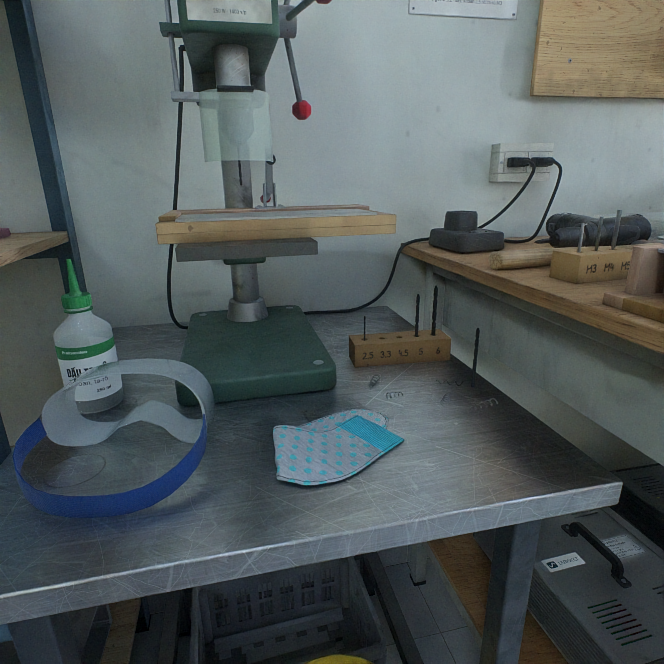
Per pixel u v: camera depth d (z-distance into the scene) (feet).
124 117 2.423
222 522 1.137
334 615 3.379
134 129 2.451
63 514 1.163
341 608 3.389
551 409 3.718
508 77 2.805
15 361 2.685
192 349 2.056
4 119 2.311
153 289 2.731
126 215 2.573
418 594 3.588
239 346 2.081
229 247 1.639
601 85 2.851
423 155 2.839
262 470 1.339
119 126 2.431
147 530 1.116
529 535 1.432
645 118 3.095
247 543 1.069
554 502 1.222
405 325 2.647
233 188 2.266
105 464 1.384
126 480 1.307
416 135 2.791
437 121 2.793
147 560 1.027
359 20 2.527
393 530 1.127
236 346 2.082
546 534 2.860
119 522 1.144
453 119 2.811
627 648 2.160
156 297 2.750
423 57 2.660
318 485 1.268
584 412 1.795
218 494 1.240
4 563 1.027
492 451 1.409
